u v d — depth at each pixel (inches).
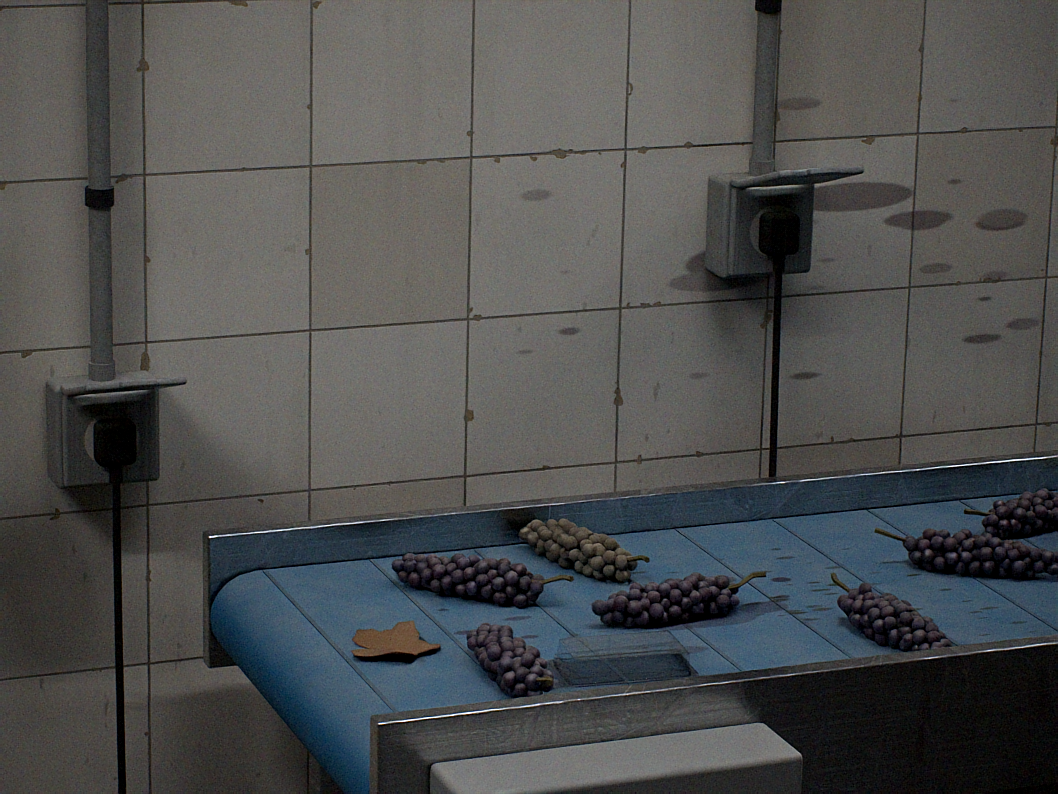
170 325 110.84
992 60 120.12
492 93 113.01
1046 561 110.58
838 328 120.69
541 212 114.91
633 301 117.21
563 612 106.74
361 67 110.95
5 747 112.69
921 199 120.56
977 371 123.47
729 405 119.83
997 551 110.65
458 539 112.93
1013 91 120.80
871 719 99.08
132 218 109.32
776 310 116.39
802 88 117.48
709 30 115.48
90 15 105.87
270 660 103.92
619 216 116.10
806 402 121.02
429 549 112.61
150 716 114.43
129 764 114.62
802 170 111.94
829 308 120.32
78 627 112.52
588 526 114.71
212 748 115.66
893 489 119.04
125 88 108.04
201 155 109.64
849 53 117.82
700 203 117.17
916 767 100.17
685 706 96.47
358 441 114.62
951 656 99.58
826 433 121.70
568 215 115.34
